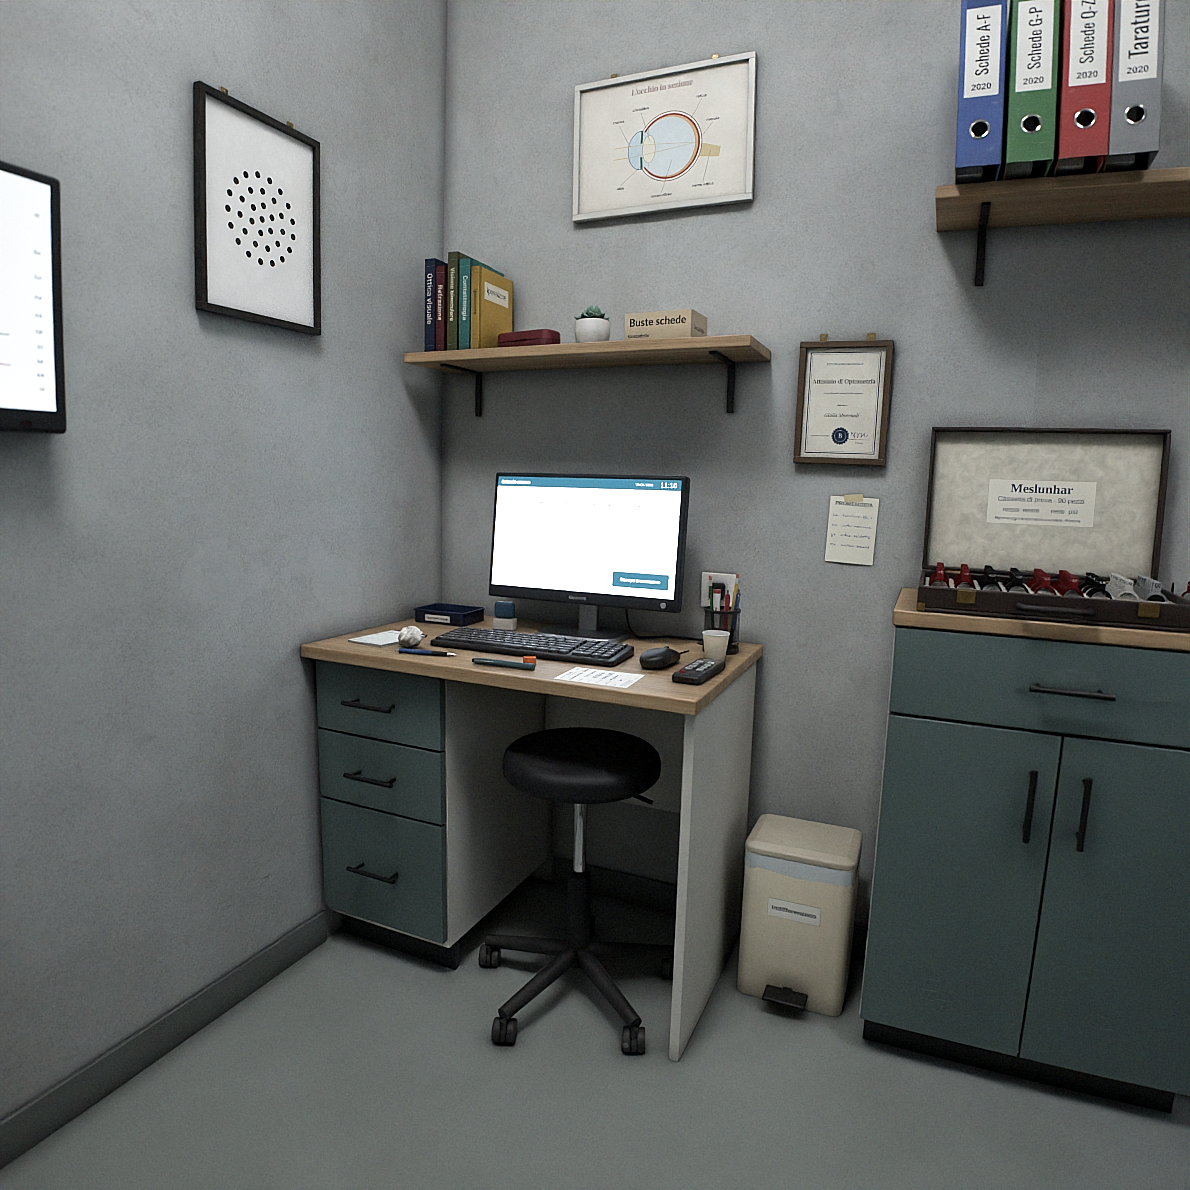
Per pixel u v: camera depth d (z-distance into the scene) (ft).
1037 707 4.266
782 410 5.794
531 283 6.506
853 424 5.565
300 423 5.458
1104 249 4.838
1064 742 4.225
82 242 3.923
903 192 5.284
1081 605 4.125
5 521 3.702
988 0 4.133
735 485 6.002
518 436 6.716
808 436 5.702
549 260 6.417
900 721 4.574
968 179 4.552
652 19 5.840
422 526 6.865
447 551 7.145
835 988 5.256
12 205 3.408
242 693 5.163
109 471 4.187
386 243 6.119
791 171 5.568
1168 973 4.118
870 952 4.794
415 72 6.239
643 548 5.848
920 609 4.460
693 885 4.803
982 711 4.386
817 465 5.737
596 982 5.200
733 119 5.652
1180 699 3.974
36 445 3.811
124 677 4.362
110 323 4.113
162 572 4.543
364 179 5.822
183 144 4.401
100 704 4.236
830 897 5.197
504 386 6.717
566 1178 3.956
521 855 6.516
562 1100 4.500
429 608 6.827
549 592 6.168
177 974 4.800
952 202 4.652
